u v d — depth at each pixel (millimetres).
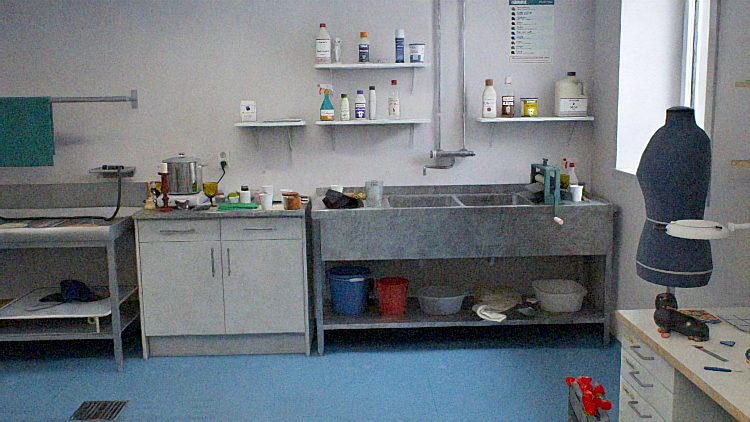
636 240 4149
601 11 4652
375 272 4987
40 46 4693
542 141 4885
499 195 4828
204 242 4331
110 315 4563
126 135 4796
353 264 4974
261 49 4738
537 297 4735
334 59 4762
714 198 3234
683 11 4280
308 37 4736
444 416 3586
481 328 4934
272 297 4394
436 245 4341
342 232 4312
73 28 4682
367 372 4177
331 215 4289
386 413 3631
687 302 3520
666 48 4310
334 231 4310
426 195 4848
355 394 3870
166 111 4780
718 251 3207
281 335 4499
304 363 4335
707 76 3245
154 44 4713
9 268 4906
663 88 4345
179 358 4452
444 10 4736
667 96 4353
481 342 4654
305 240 4347
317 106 4805
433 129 4851
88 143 4796
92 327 4326
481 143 4875
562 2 4751
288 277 4379
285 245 4348
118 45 4707
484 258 4995
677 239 2826
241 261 4355
